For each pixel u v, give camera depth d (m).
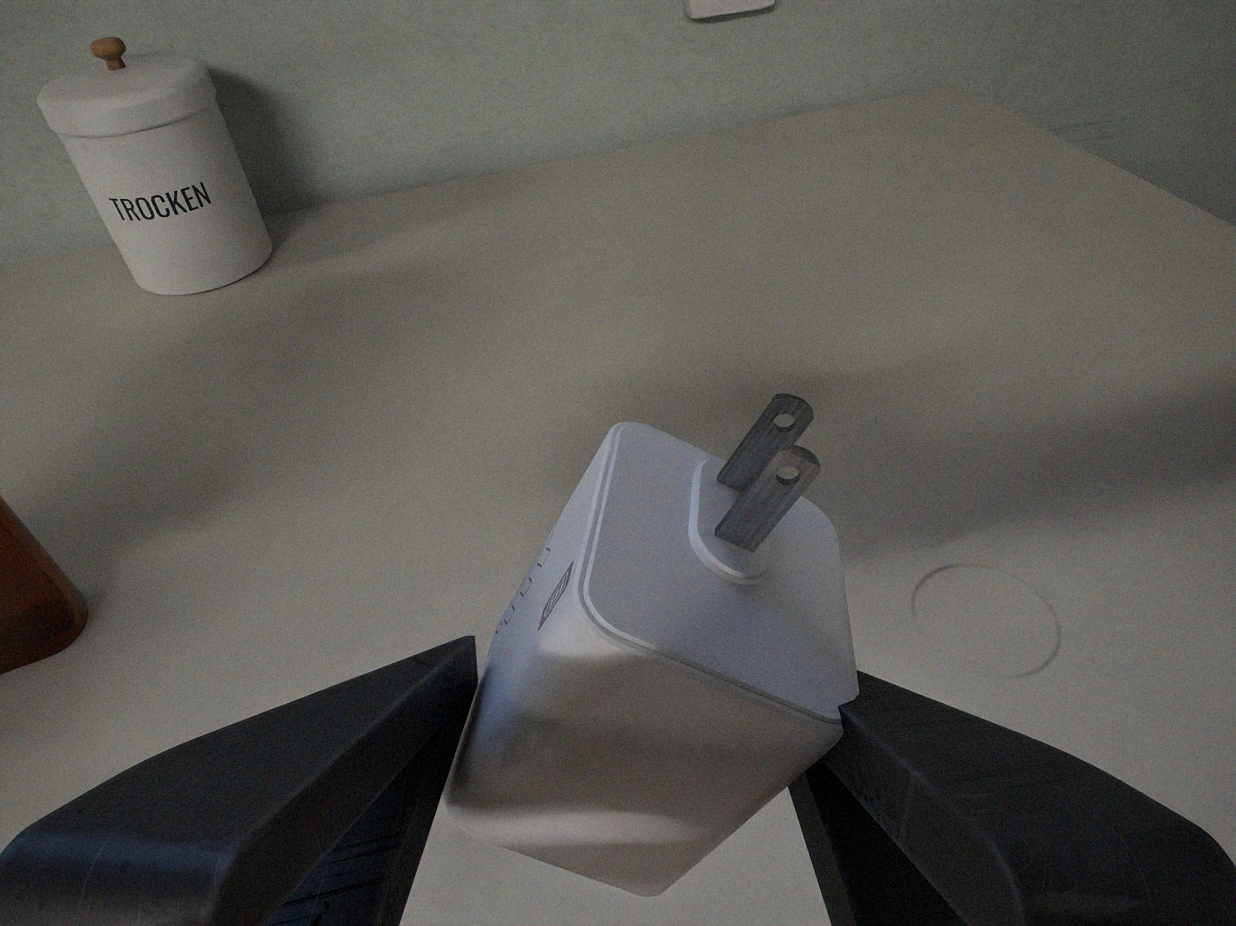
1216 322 0.513
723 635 0.104
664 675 0.098
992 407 0.467
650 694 0.100
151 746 0.342
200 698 0.358
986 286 0.560
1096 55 0.900
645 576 0.105
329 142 0.716
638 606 0.101
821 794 0.115
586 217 0.673
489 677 0.135
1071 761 0.085
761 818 0.304
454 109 0.730
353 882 0.104
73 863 0.066
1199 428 0.443
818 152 0.739
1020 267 0.575
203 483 0.461
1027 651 0.349
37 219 0.685
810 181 0.696
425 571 0.403
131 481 0.466
